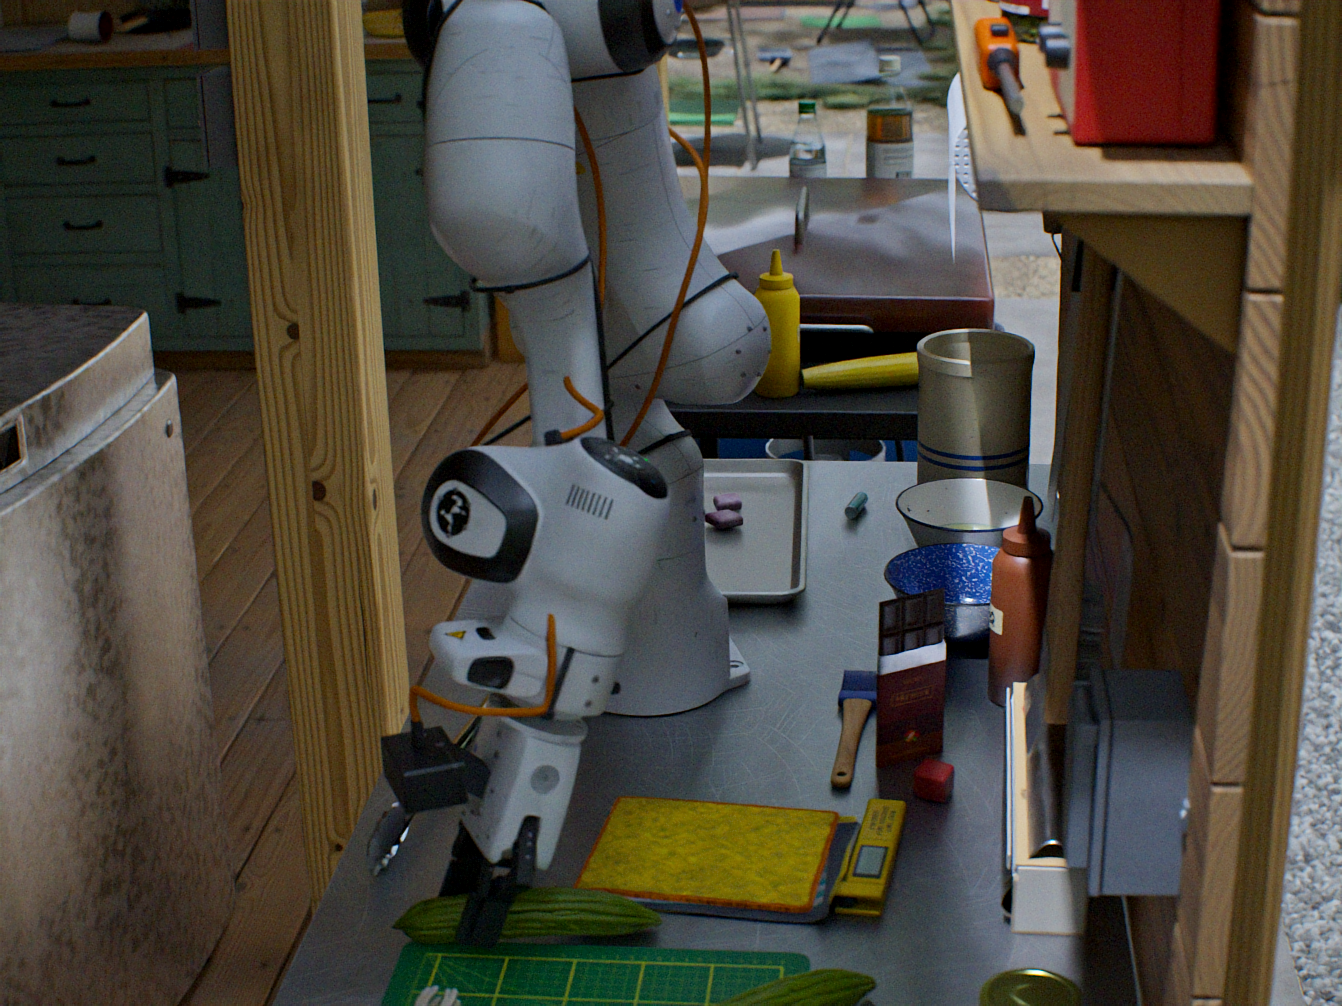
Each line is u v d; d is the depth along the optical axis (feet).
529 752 4.943
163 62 18.525
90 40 19.143
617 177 5.710
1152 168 3.589
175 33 19.363
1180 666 4.406
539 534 4.911
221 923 10.568
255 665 13.807
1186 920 4.192
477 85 4.957
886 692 5.915
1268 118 3.457
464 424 18.147
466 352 19.569
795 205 11.260
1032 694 5.904
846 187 11.641
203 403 18.896
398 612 9.900
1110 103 3.702
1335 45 3.530
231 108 8.848
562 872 5.517
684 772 6.005
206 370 19.811
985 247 10.411
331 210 8.855
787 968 5.064
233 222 19.110
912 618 5.881
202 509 16.450
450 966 5.106
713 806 5.772
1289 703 3.983
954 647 6.717
